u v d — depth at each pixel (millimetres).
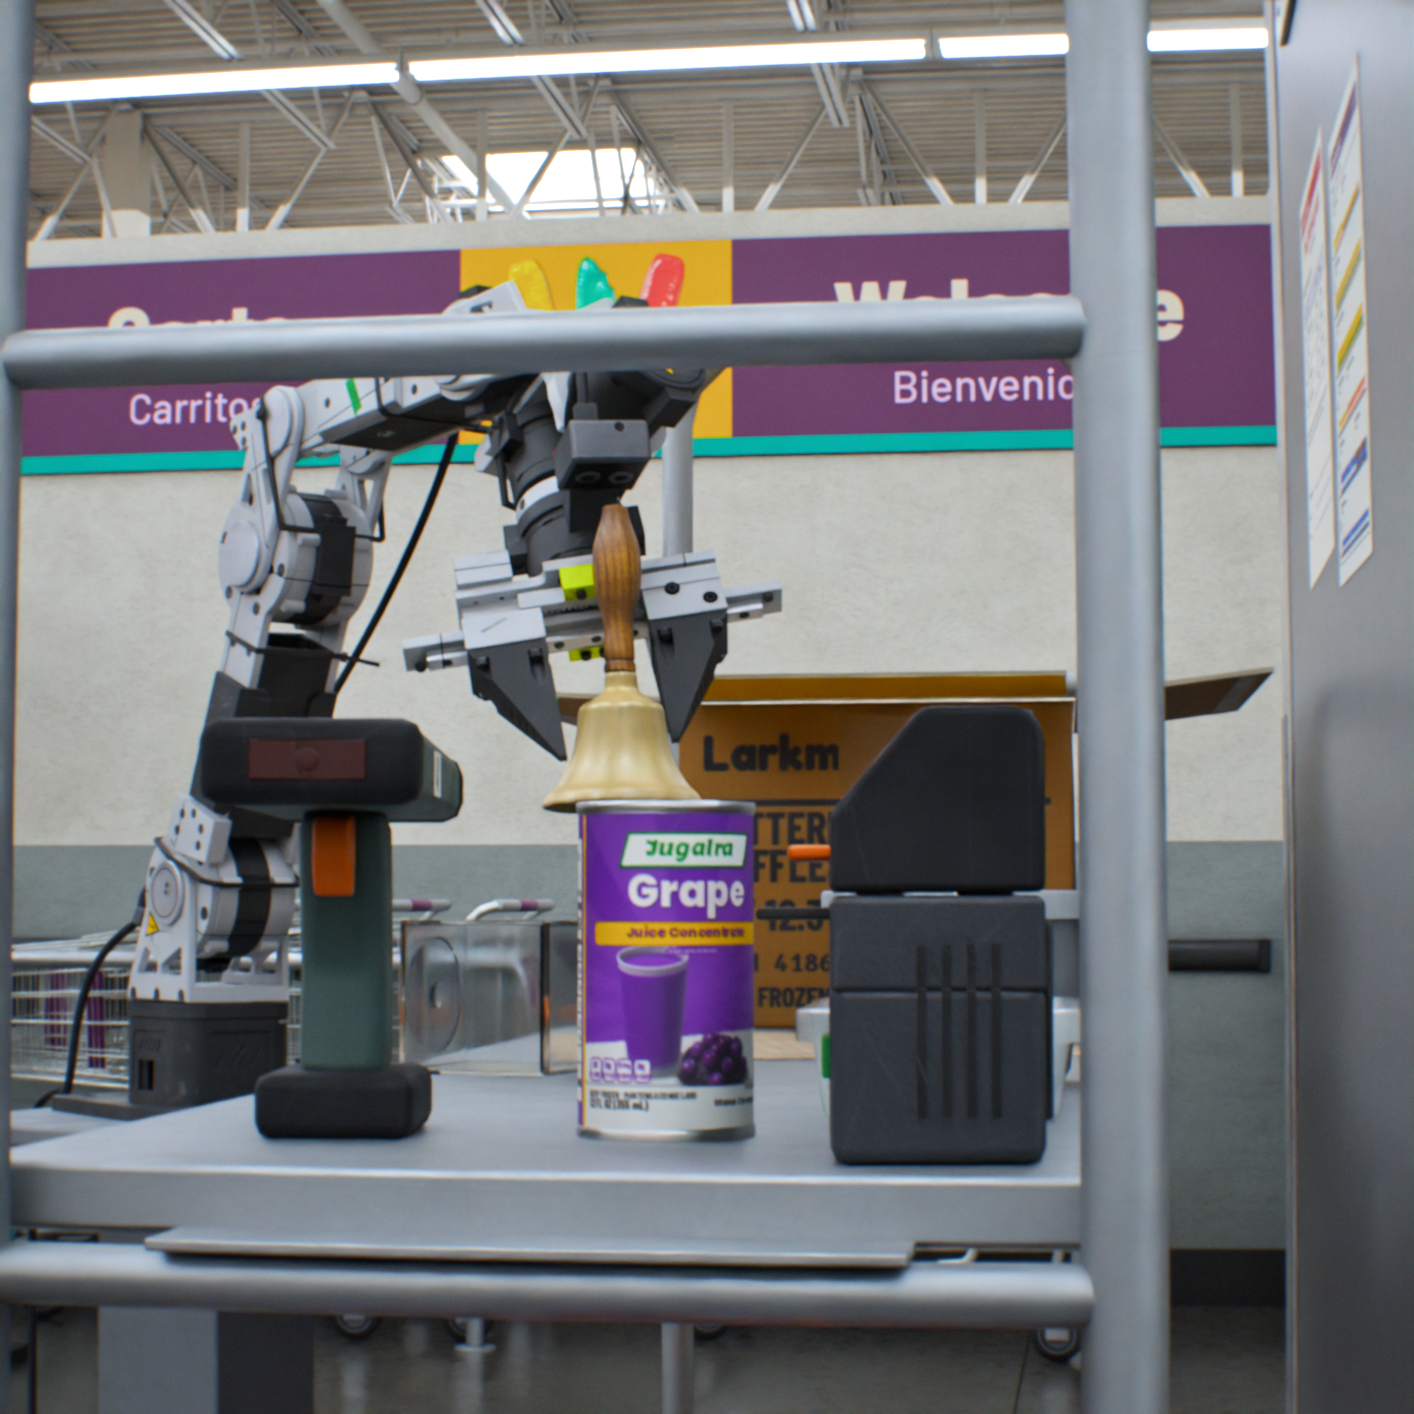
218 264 7776
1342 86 1615
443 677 7600
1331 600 1782
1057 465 7407
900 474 7466
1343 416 1659
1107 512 847
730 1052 998
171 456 7749
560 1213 882
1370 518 1499
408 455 7651
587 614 1479
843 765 1875
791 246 7545
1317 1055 1941
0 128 910
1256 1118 7196
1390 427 1390
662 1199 877
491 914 7528
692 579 1479
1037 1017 898
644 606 1476
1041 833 902
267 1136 998
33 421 7817
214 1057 1759
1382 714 1455
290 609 1715
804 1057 1498
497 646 1455
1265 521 7317
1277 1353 6402
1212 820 7274
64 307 7832
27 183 918
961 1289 837
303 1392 1792
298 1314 1792
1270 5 2266
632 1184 879
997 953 898
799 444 7498
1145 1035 834
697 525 7533
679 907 993
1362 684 1570
